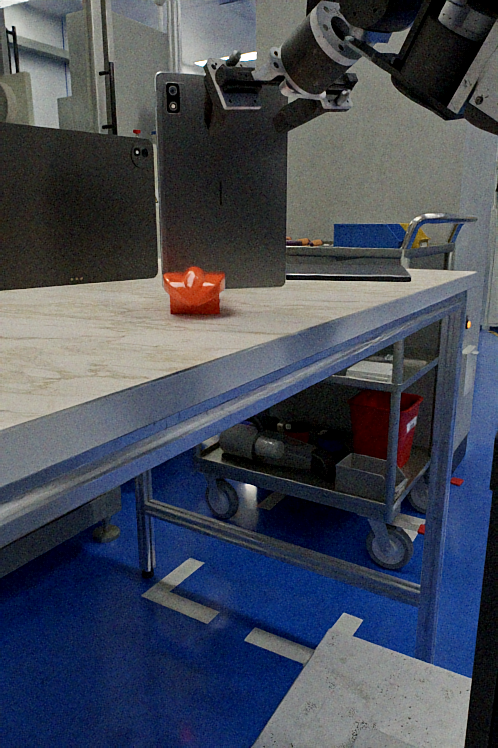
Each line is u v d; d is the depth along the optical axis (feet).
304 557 4.038
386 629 4.363
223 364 1.193
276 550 4.157
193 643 4.221
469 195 5.828
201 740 3.431
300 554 4.060
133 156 2.621
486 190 6.506
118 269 2.673
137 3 18.666
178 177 2.201
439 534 3.470
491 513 0.866
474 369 7.302
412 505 6.123
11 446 0.785
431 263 5.785
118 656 4.095
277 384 1.520
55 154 2.371
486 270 16.233
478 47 1.360
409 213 5.793
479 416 9.125
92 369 1.082
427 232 5.742
